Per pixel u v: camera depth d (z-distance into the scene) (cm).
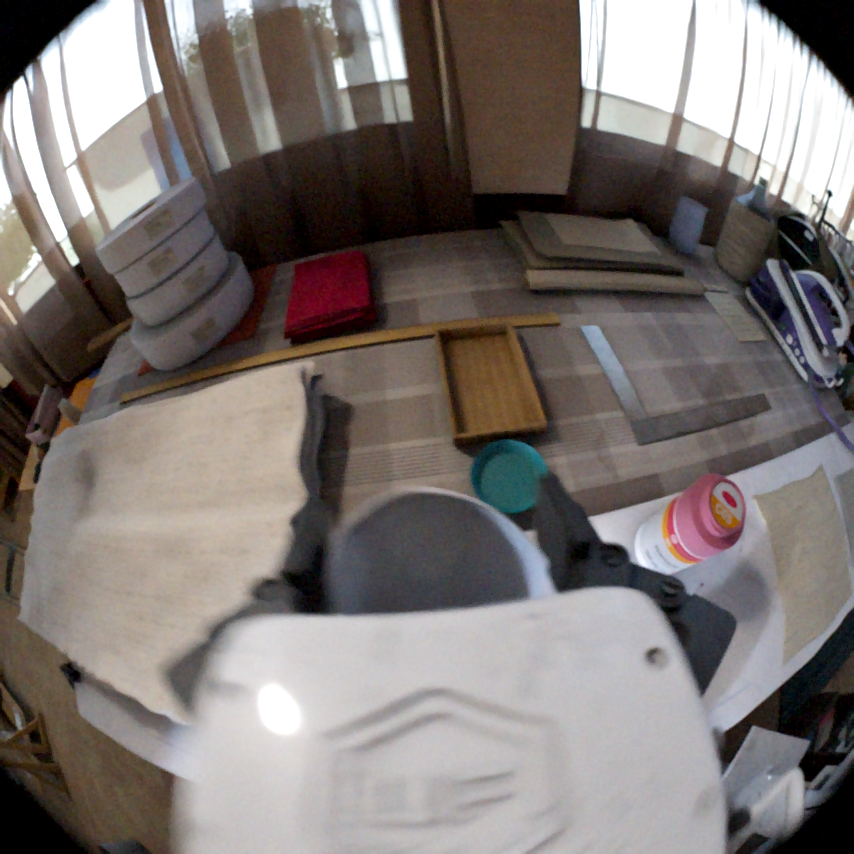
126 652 28.1
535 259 66.5
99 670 24.3
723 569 32.7
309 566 10.3
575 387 52.4
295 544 10.6
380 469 48.3
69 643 26.8
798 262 56.3
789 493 35.1
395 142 60.9
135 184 50.9
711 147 52.1
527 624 5.9
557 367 54.7
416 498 15.4
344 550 12.9
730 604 30.0
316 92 45.8
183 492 42.6
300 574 9.7
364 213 80.9
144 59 19.0
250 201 68.0
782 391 47.9
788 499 34.7
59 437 49.8
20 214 30.0
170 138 43.4
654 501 39.7
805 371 46.5
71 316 75.3
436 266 72.1
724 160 52.8
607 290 64.9
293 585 9.8
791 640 22.8
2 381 80.3
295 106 48.3
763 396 47.5
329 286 64.9
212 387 51.7
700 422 46.5
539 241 66.1
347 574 13.4
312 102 48.0
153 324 58.3
